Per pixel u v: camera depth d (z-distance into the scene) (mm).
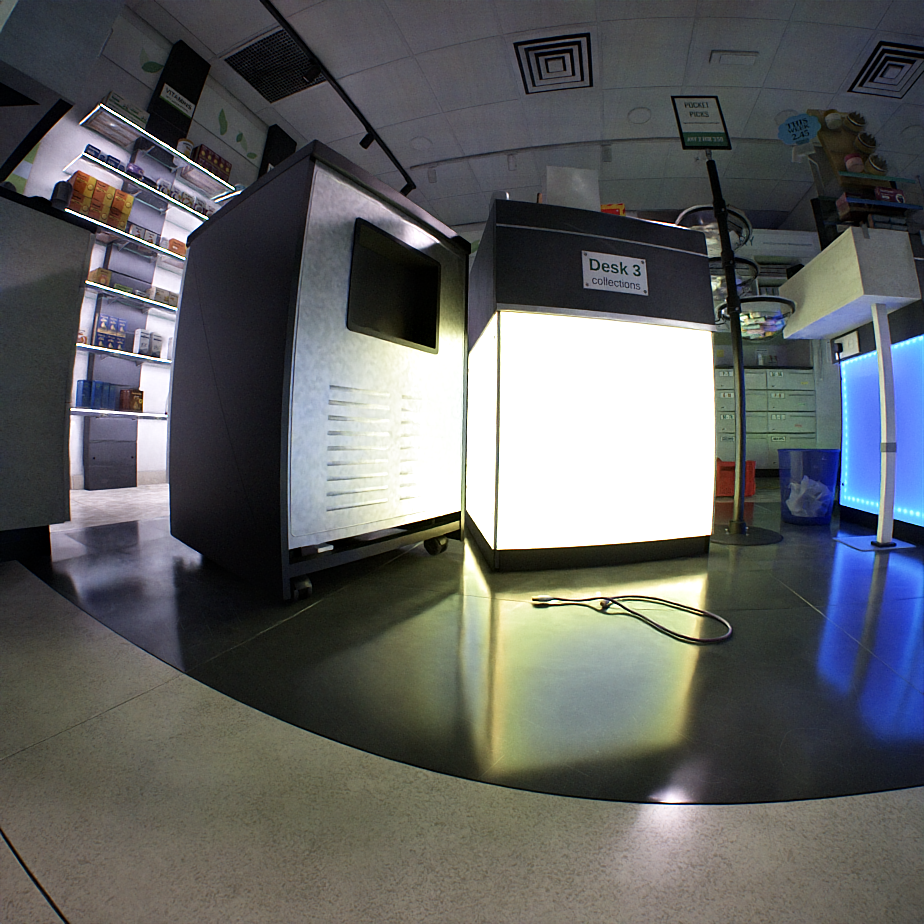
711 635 591
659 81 2288
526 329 1046
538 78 2417
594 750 357
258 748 337
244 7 1693
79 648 431
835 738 287
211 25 1769
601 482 1046
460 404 1191
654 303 1080
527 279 1044
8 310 656
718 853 200
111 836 182
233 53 2022
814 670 424
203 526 873
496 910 180
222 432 825
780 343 3414
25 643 394
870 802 194
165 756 290
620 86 2406
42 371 753
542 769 335
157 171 1911
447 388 1136
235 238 870
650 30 1868
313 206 743
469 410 1567
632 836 237
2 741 223
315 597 786
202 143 2263
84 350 1513
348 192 820
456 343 1177
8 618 438
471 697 472
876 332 942
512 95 2620
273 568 696
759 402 3115
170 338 2053
